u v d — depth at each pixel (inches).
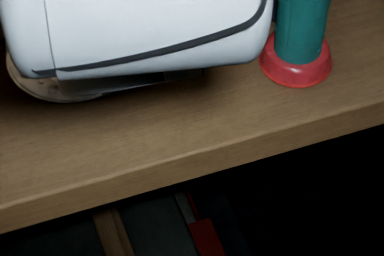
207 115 23.56
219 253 52.51
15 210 21.84
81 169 22.32
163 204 43.56
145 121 23.43
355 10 26.46
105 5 7.74
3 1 7.68
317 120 23.56
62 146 22.84
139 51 8.21
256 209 56.02
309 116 23.52
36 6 7.69
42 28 7.84
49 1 7.64
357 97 23.99
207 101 23.92
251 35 8.25
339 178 57.70
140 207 43.44
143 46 8.15
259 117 23.51
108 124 23.36
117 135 23.09
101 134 23.12
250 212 55.86
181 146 22.82
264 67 24.57
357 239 54.42
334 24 26.03
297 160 58.76
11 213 21.88
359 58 25.04
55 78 22.78
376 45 25.41
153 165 22.48
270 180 57.61
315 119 23.52
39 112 23.67
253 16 7.74
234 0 7.92
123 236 41.99
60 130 23.22
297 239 54.44
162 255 41.52
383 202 56.35
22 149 22.78
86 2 7.70
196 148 22.77
